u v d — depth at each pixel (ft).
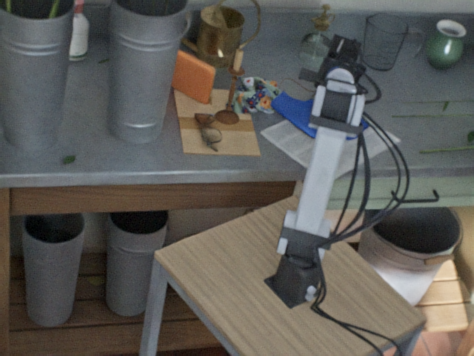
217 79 7.740
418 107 7.894
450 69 8.448
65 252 7.880
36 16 6.477
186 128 7.142
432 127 7.700
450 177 7.506
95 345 8.434
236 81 7.095
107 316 8.712
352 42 6.807
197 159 6.903
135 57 6.398
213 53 7.773
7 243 6.998
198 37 7.835
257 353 5.917
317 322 6.197
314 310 6.227
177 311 8.894
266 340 6.010
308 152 7.173
